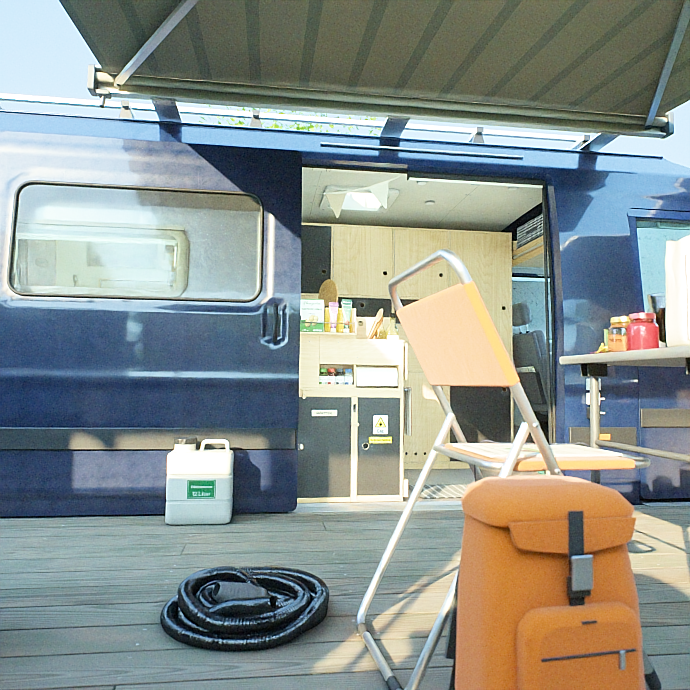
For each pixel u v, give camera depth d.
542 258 4.564
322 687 1.190
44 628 1.460
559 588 0.890
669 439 3.172
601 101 3.088
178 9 2.201
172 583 1.795
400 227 4.384
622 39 2.431
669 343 1.333
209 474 2.540
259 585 1.628
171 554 2.092
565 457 1.279
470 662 0.918
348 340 3.101
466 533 0.973
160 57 2.708
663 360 1.433
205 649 1.350
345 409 3.076
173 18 2.259
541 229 4.133
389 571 1.933
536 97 3.058
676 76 2.766
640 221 3.555
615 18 2.267
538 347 4.406
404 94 3.063
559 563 0.899
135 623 1.492
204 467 2.537
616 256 3.229
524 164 3.295
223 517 2.533
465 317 1.207
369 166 3.220
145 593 1.704
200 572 1.551
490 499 0.914
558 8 2.204
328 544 2.246
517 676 0.855
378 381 3.116
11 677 1.214
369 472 3.071
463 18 2.298
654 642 1.419
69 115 3.047
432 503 3.042
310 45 2.548
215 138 3.092
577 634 0.852
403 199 4.087
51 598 1.656
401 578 1.864
